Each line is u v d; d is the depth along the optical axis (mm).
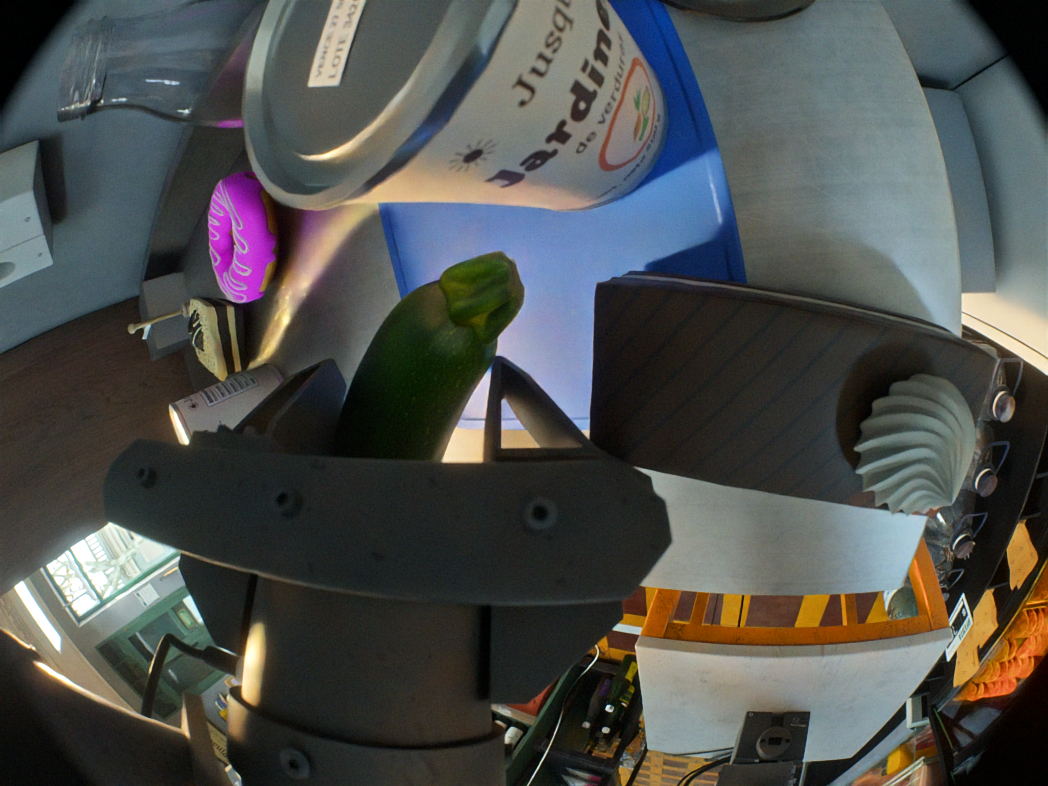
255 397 273
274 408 106
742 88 89
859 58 60
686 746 374
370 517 51
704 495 149
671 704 347
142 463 52
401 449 111
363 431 109
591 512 52
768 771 204
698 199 111
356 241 198
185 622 2873
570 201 110
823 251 97
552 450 95
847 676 216
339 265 212
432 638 59
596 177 93
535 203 103
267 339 296
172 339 396
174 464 53
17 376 242
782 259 105
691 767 1699
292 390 111
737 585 154
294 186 58
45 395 300
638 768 1449
